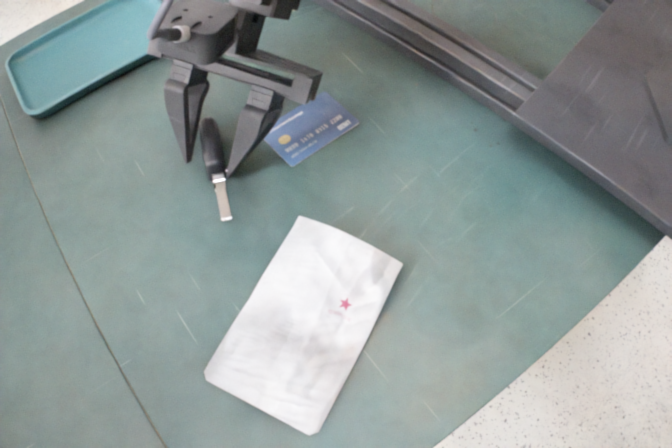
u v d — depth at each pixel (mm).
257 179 524
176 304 457
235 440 405
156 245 483
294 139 548
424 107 582
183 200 507
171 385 422
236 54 438
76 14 634
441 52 577
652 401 1337
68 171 515
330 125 560
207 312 455
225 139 545
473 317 468
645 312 1470
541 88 545
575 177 550
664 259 1562
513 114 566
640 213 528
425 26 598
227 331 448
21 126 541
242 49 445
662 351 1411
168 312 453
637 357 1401
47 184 507
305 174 530
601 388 1354
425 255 495
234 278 472
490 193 533
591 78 560
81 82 568
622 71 572
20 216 487
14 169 513
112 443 394
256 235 494
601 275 495
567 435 1289
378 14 600
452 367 445
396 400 429
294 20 639
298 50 613
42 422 394
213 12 378
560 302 479
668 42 613
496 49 637
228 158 534
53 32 595
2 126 540
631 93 556
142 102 564
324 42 622
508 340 459
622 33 609
